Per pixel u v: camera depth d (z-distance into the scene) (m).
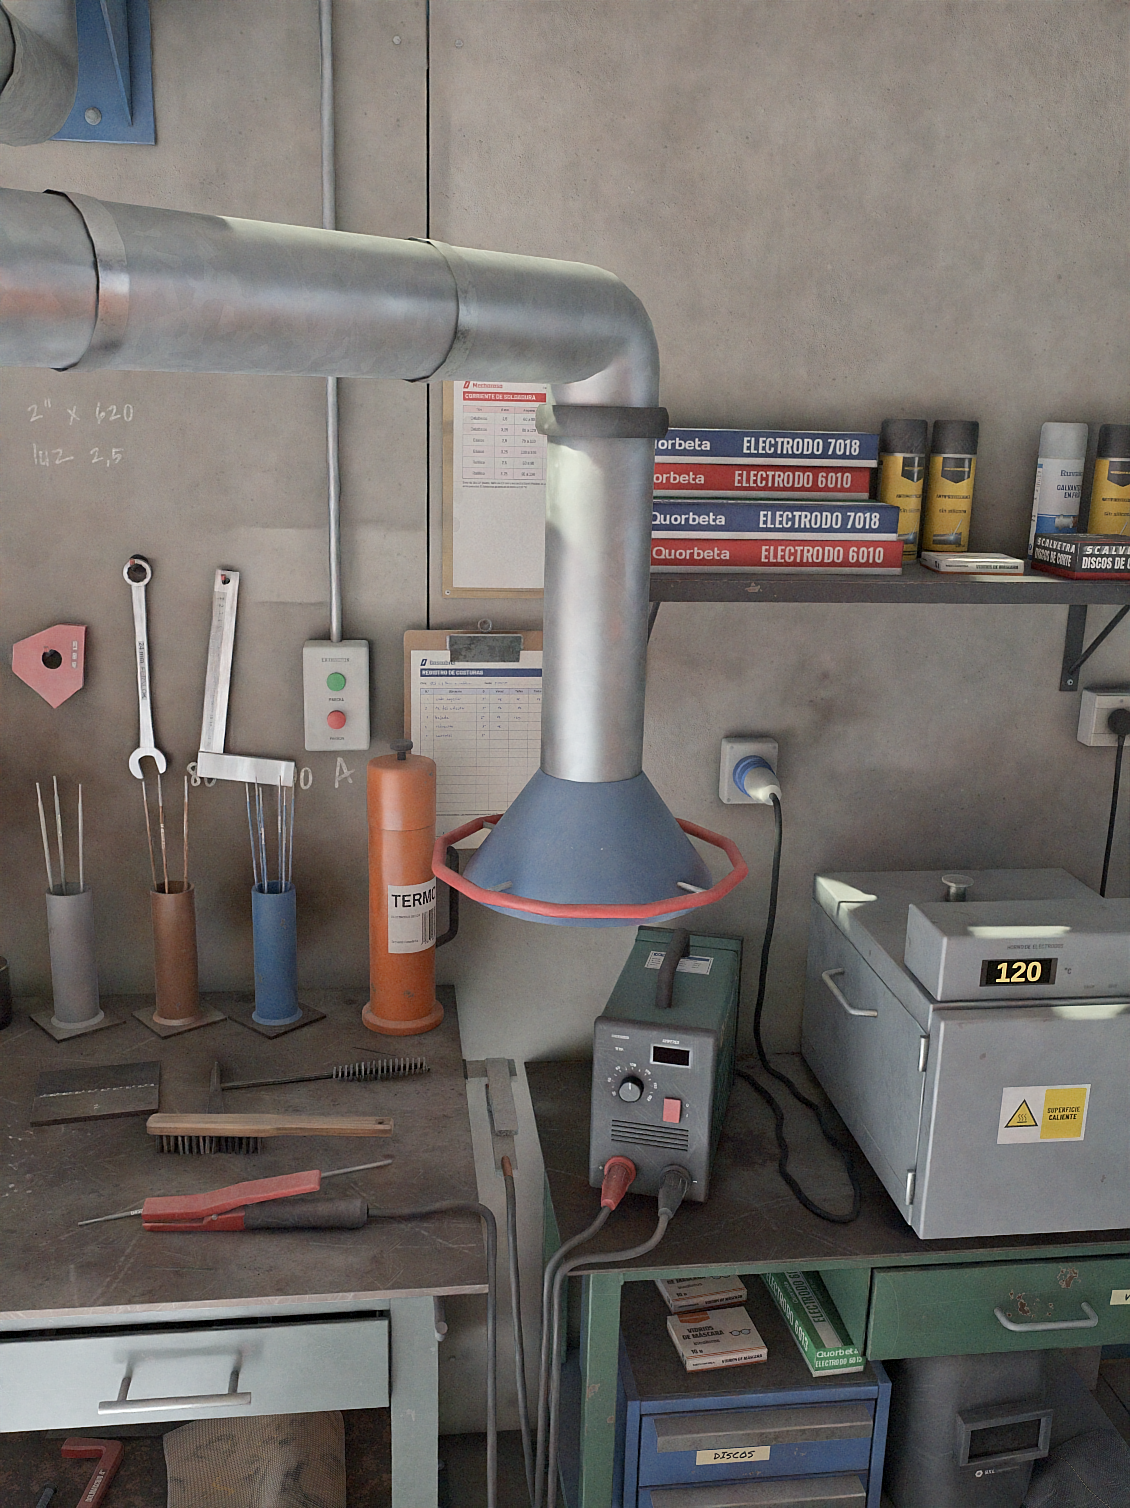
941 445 1.937
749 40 1.837
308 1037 1.934
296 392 1.879
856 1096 1.903
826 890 2.028
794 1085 2.104
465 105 1.814
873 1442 1.867
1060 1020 1.626
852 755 2.114
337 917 2.078
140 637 1.923
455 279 1.258
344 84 1.790
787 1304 1.945
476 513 1.944
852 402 1.976
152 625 1.935
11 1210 1.514
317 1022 1.980
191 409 1.868
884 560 1.828
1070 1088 1.651
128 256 1.015
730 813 2.114
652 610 1.881
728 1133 1.980
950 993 1.643
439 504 1.941
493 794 2.027
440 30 1.787
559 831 1.557
